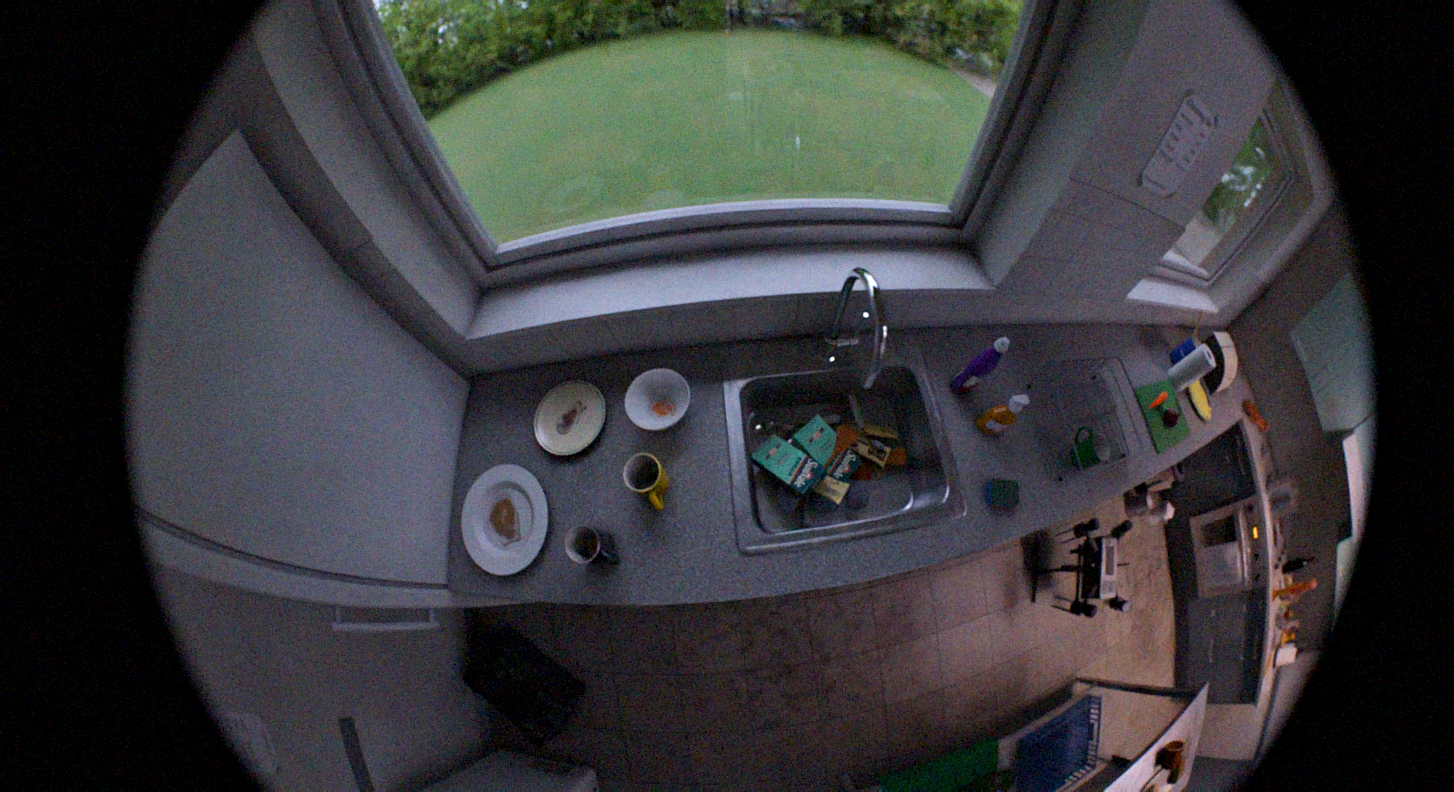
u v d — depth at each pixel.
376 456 0.513
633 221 0.766
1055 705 1.062
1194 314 0.925
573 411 0.846
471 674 1.084
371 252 0.441
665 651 1.347
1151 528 1.418
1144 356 0.932
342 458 0.417
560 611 1.402
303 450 0.321
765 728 1.187
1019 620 1.322
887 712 1.193
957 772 0.869
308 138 0.191
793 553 0.713
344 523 0.391
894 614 1.401
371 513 0.470
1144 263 0.666
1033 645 1.250
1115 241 0.608
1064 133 0.439
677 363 0.909
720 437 0.824
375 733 0.458
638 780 1.039
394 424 0.579
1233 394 0.849
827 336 0.881
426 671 0.884
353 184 0.336
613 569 0.696
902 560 0.698
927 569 1.482
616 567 0.698
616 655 1.328
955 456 0.795
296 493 0.289
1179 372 0.823
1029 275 0.756
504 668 1.243
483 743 0.970
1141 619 1.166
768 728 1.187
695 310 0.805
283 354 0.281
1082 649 1.181
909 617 1.390
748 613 1.427
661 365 0.907
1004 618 1.338
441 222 0.595
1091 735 0.767
